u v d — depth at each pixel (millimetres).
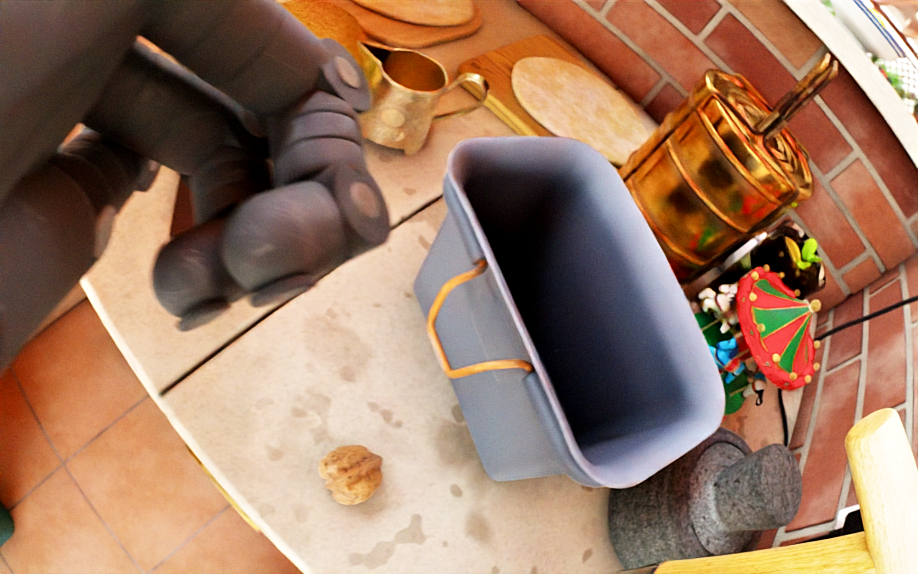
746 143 308
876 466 110
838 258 575
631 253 321
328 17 417
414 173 456
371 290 386
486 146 299
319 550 287
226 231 83
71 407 953
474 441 352
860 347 487
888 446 108
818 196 557
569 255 363
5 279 52
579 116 558
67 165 84
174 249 90
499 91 535
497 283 252
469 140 291
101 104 86
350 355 357
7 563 698
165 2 73
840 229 553
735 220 356
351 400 342
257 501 287
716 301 391
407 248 416
